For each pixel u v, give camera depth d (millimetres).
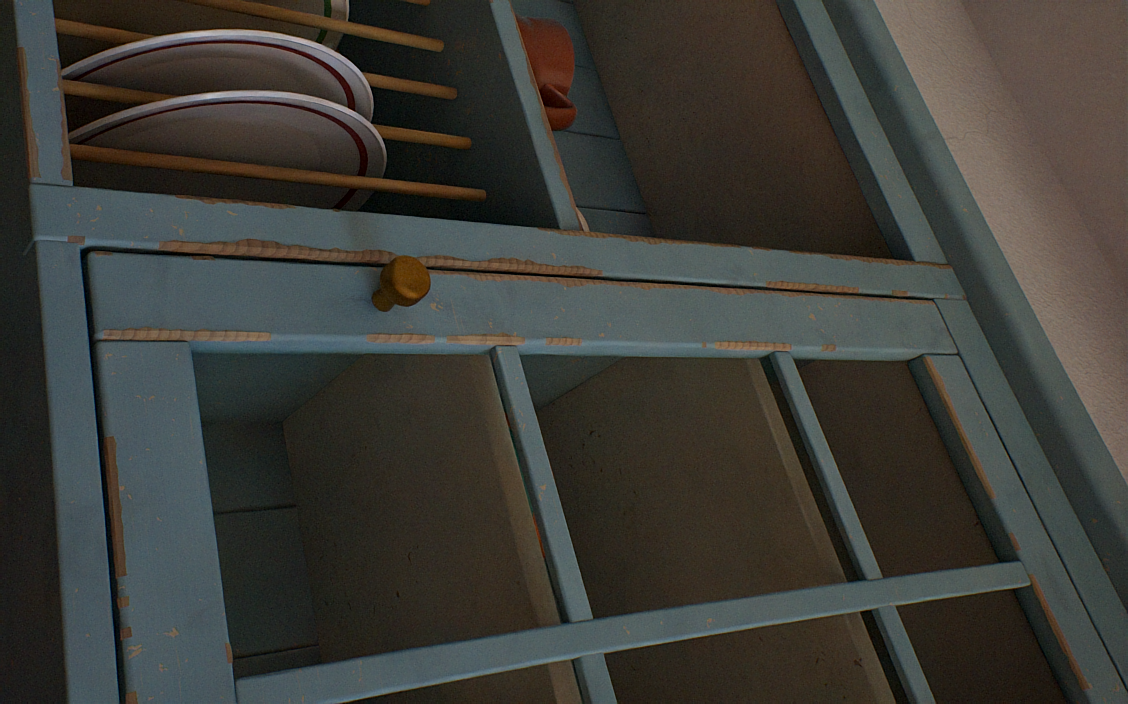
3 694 514
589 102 1280
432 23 892
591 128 1259
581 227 762
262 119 726
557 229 740
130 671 469
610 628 607
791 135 1097
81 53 835
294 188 818
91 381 520
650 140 1244
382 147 772
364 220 654
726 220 1151
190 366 550
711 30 1188
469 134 841
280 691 498
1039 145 1907
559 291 711
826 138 1066
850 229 1038
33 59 590
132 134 700
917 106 1040
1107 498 880
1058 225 1795
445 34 876
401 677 531
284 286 601
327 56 743
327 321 604
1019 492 867
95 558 483
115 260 555
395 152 920
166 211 585
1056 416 909
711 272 803
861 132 1018
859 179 1006
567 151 1216
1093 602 845
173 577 496
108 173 733
